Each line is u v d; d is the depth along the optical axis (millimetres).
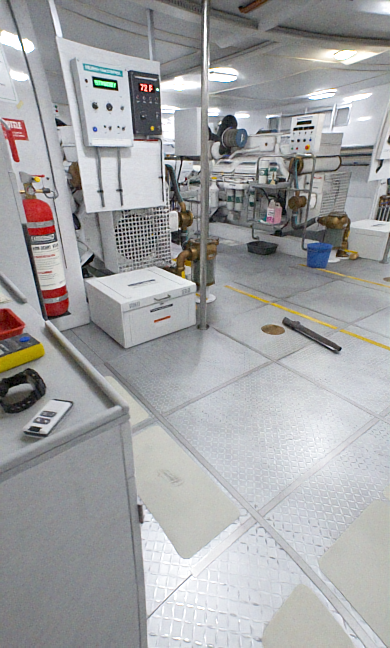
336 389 2063
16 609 537
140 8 2230
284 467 1560
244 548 1255
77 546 569
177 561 1220
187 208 6461
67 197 2457
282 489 1462
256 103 6071
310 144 4012
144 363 2326
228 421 1819
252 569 1199
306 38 2709
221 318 2954
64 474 503
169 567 1205
